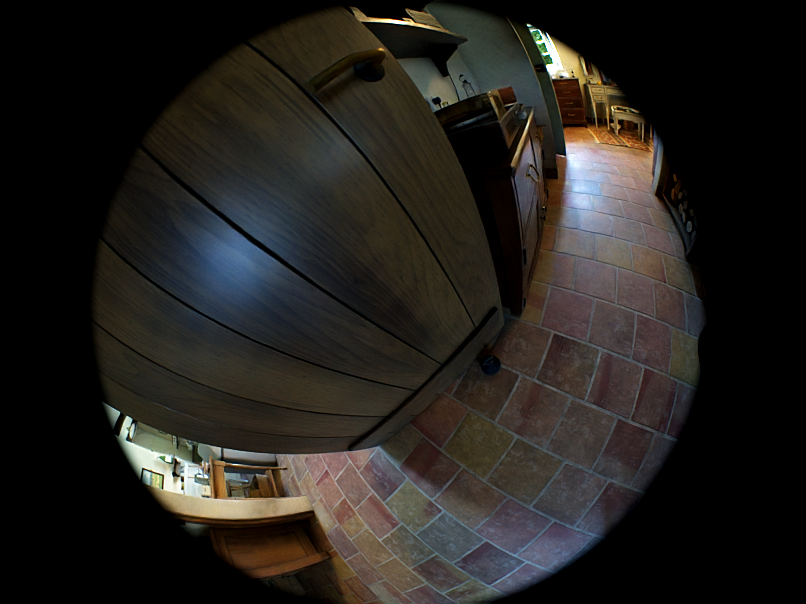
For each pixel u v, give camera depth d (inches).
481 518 14.93
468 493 19.14
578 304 24.06
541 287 30.43
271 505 22.15
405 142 7.80
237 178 4.81
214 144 3.18
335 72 2.96
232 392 9.45
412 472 26.33
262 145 4.61
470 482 20.29
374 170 8.17
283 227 7.32
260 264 7.51
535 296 30.54
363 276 11.26
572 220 30.59
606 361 16.81
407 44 7.52
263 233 6.89
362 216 9.22
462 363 26.76
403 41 6.61
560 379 21.20
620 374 14.07
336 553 17.15
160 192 2.43
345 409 18.03
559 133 32.31
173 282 4.71
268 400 11.75
